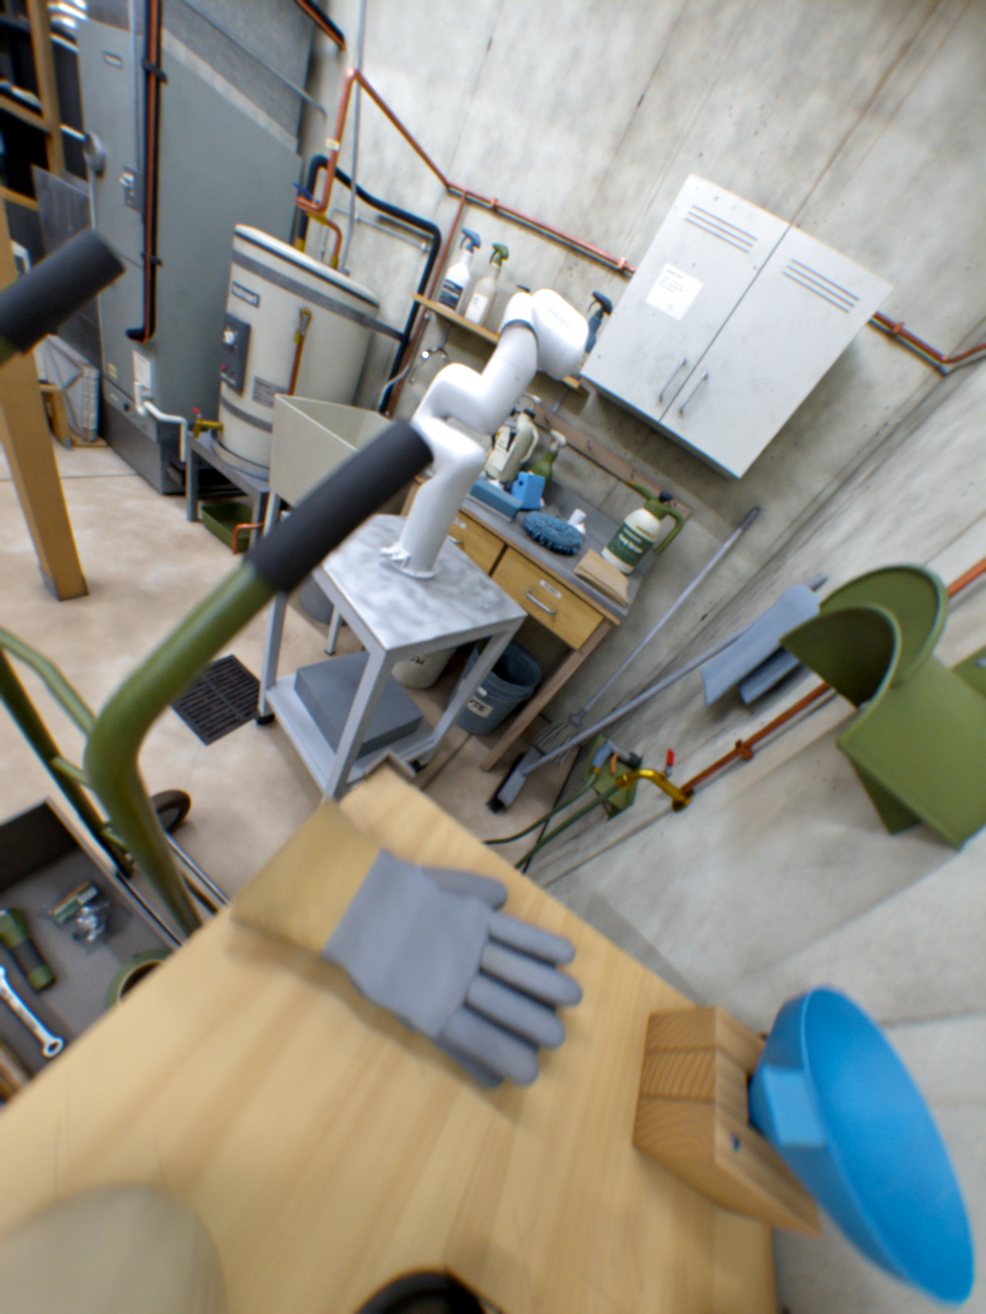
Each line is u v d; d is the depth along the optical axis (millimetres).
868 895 323
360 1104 181
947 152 688
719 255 810
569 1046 247
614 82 880
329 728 1049
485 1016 229
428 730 1304
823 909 353
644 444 1297
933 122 677
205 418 1700
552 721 2002
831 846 395
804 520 1168
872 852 347
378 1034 207
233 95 1023
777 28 711
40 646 1020
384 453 183
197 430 1353
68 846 612
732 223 771
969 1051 198
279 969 208
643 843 785
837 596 428
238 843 962
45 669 294
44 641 1035
